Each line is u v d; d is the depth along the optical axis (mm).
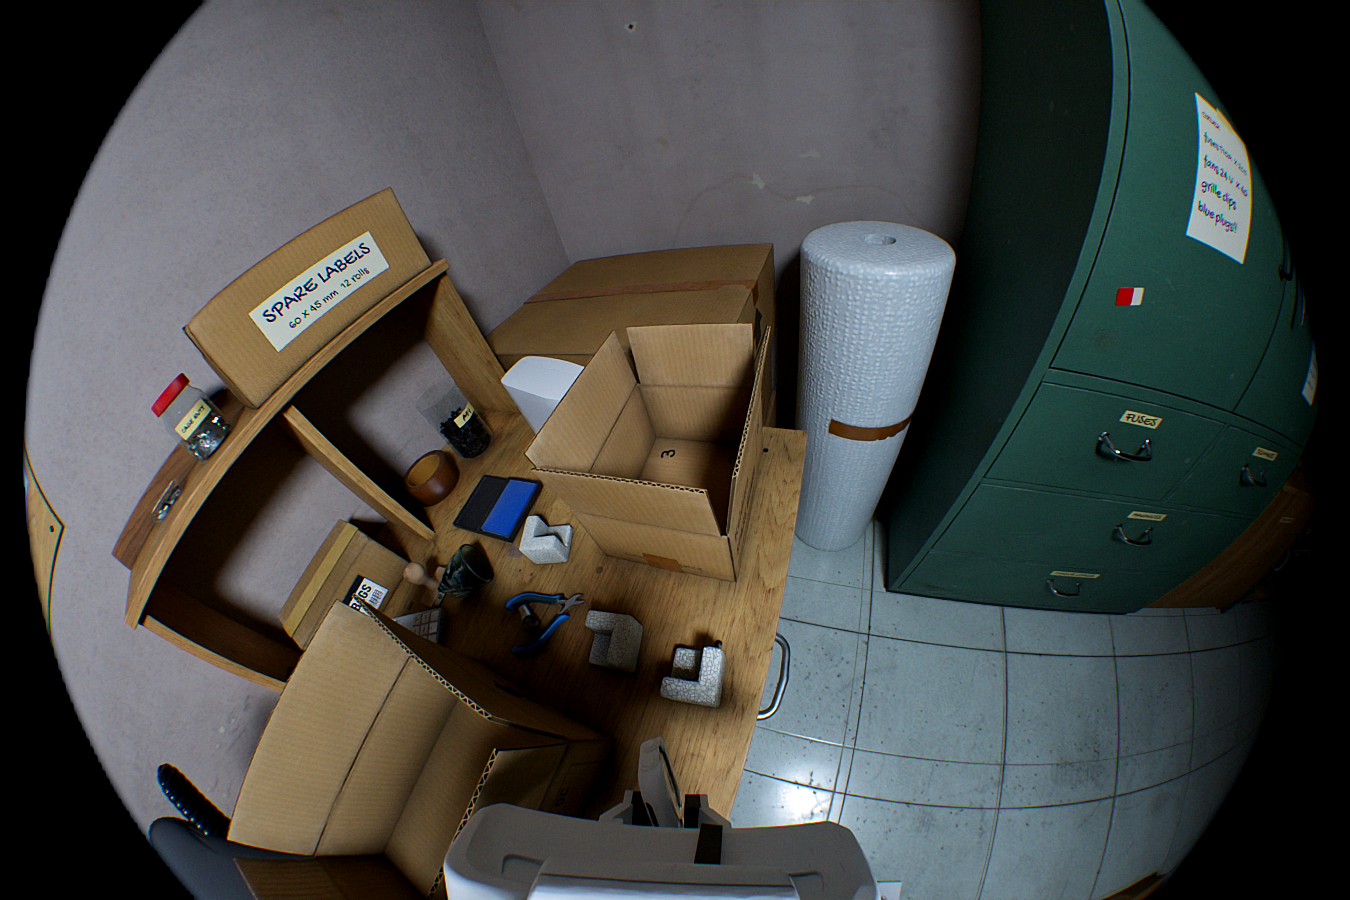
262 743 161
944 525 739
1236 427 218
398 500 672
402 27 382
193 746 205
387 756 278
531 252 931
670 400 537
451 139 609
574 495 350
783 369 1157
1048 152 278
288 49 216
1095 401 382
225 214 268
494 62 622
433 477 612
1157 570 531
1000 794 602
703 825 141
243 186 278
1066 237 290
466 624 456
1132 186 175
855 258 544
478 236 757
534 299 899
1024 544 683
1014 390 460
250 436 288
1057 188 283
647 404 559
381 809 256
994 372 531
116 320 142
